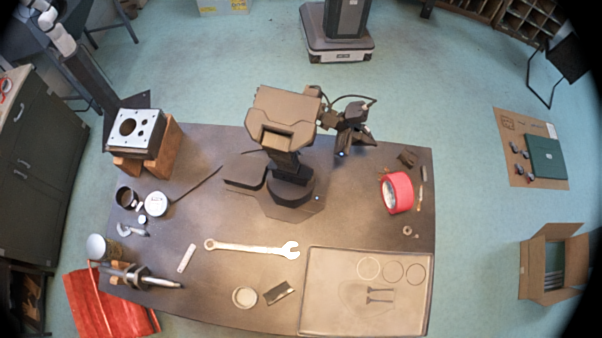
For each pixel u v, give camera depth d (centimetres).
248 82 199.0
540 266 122.0
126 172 79.1
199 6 217.1
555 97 205.6
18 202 108.9
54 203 144.2
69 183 159.7
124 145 66.6
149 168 73.7
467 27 232.8
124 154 69.3
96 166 176.6
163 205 76.7
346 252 74.9
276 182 73.7
